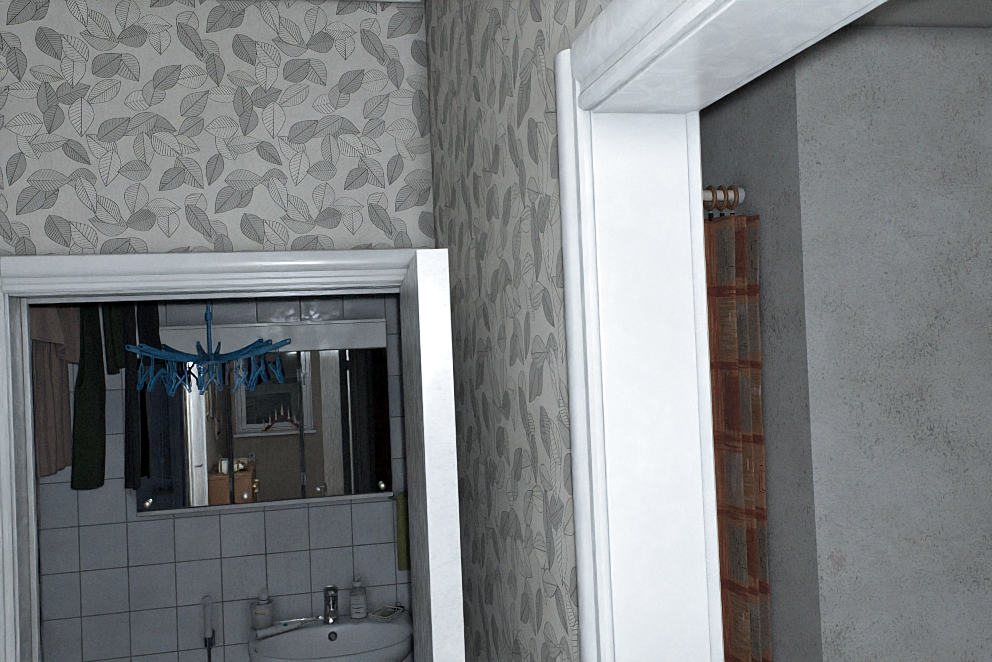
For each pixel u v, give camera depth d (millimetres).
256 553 3311
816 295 1910
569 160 951
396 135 1924
